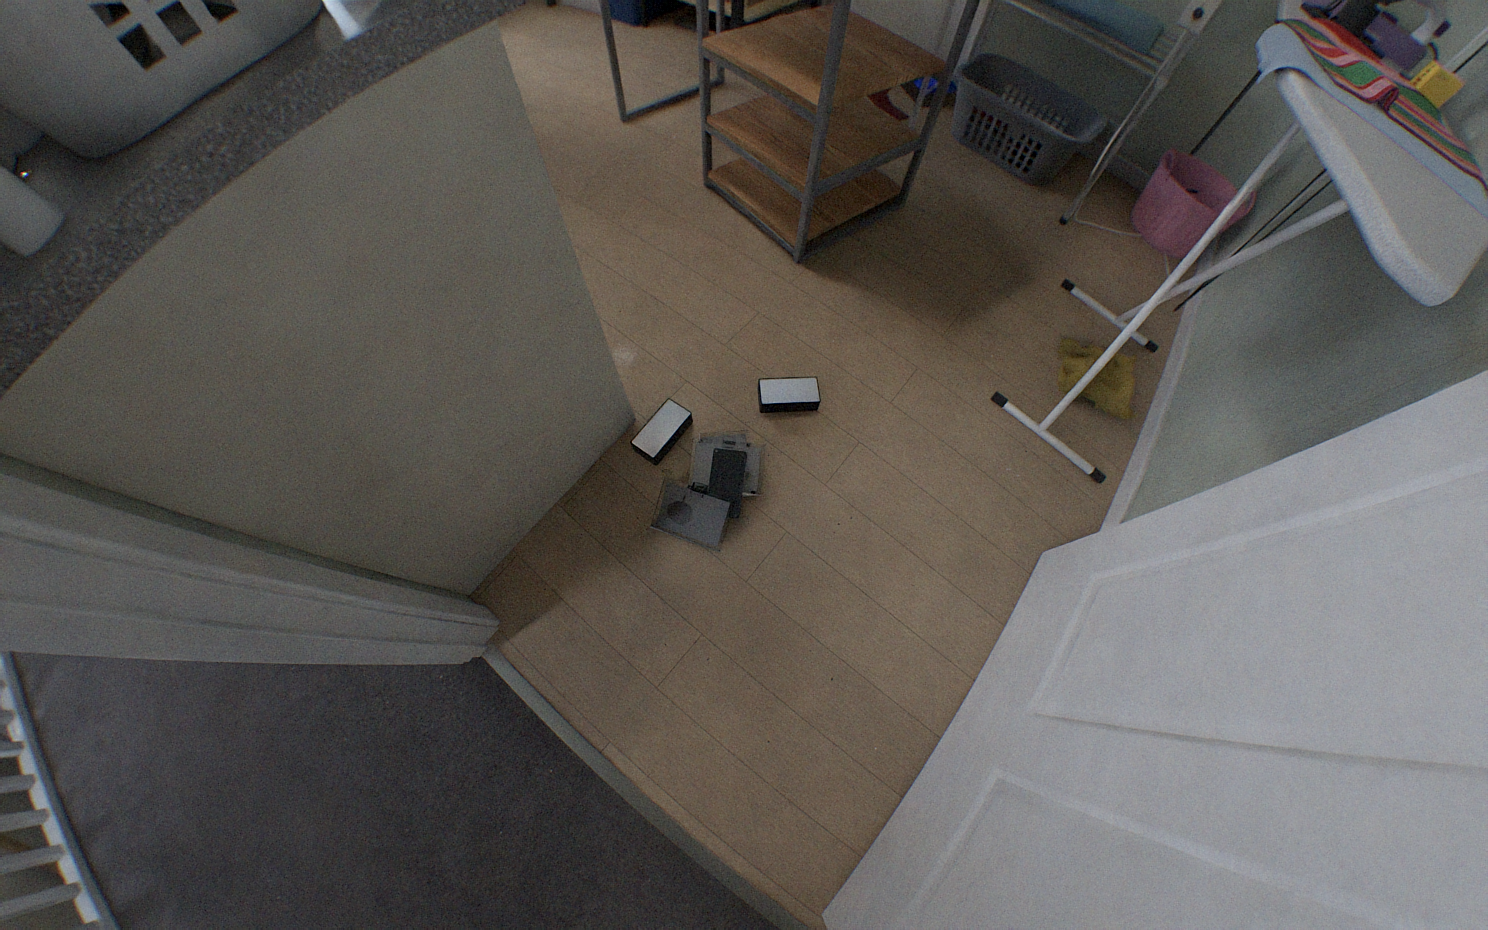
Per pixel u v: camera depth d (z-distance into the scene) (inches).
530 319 26.07
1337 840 8.87
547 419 33.76
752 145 45.94
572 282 26.85
